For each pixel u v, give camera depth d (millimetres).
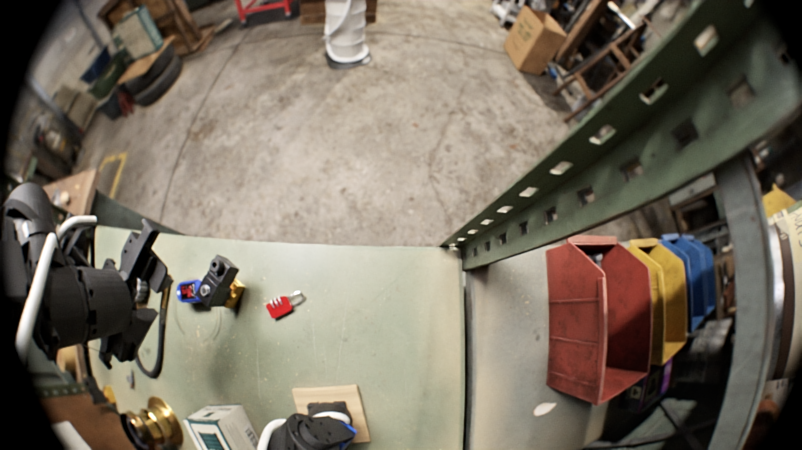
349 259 324
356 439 237
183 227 1000
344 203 1196
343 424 196
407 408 271
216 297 221
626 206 93
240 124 1245
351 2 1031
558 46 1471
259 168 1181
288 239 1098
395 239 1180
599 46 2734
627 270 301
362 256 328
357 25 1221
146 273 123
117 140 1018
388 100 1440
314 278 309
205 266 282
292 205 1151
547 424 278
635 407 247
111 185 913
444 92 1536
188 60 1383
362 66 1517
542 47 1511
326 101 1376
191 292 239
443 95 1525
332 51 1415
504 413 282
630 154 88
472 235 289
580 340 256
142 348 203
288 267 307
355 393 261
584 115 1652
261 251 307
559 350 295
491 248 258
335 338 289
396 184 1268
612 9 1385
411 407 273
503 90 1654
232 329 264
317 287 306
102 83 632
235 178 1141
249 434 200
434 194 1283
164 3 738
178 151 1120
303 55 1497
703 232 397
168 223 982
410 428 261
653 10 1405
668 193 71
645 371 209
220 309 269
